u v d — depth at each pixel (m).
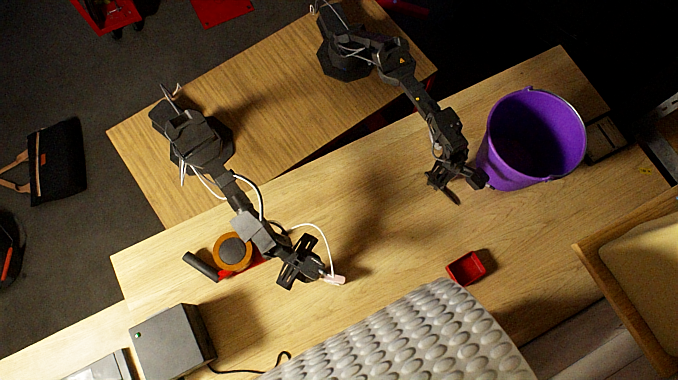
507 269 1.218
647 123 1.321
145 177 1.373
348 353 0.457
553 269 1.221
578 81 1.410
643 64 1.927
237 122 1.438
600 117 1.365
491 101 1.381
